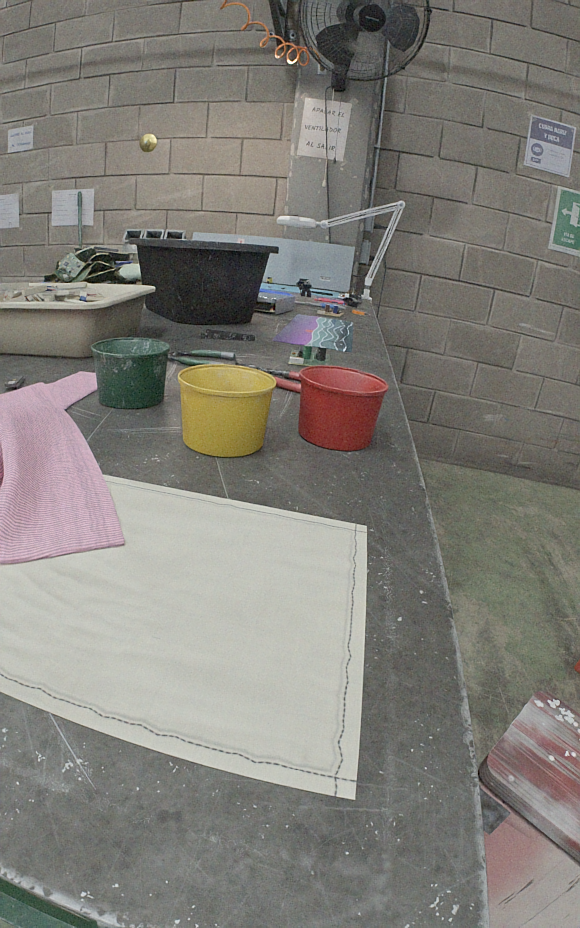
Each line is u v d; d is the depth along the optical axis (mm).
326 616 233
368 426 415
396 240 2106
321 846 131
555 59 1456
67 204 2381
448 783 152
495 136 1737
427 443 2550
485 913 105
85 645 203
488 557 1774
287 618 230
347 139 1770
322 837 134
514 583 1628
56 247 2523
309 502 336
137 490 330
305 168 1876
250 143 2040
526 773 391
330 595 248
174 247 844
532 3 1346
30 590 230
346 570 268
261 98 1919
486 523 2013
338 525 310
